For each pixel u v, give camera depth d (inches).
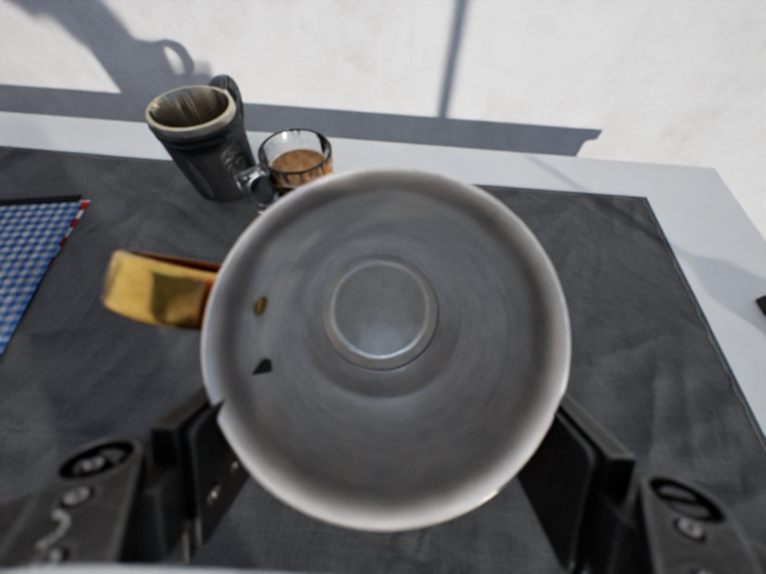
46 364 11.67
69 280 13.54
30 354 11.84
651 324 13.59
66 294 13.19
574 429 2.64
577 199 17.49
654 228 16.57
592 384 12.12
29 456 10.15
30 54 21.01
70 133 18.71
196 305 2.73
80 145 18.18
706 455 10.99
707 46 18.45
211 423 2.57
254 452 2.81
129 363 11.81
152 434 2.27
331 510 2.85
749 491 10.47
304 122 23.97
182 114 14.88
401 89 21.51
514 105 21.98
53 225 14.88
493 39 18.78
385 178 2.78
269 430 3.12
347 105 22.67
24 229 14.68
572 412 2.82
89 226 15.10
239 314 2.98
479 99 21.77
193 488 2.42
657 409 11.73
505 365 3.82
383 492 3.15
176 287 2.64
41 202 15.65
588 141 23.92
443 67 20.21
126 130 19.07
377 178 2.77
